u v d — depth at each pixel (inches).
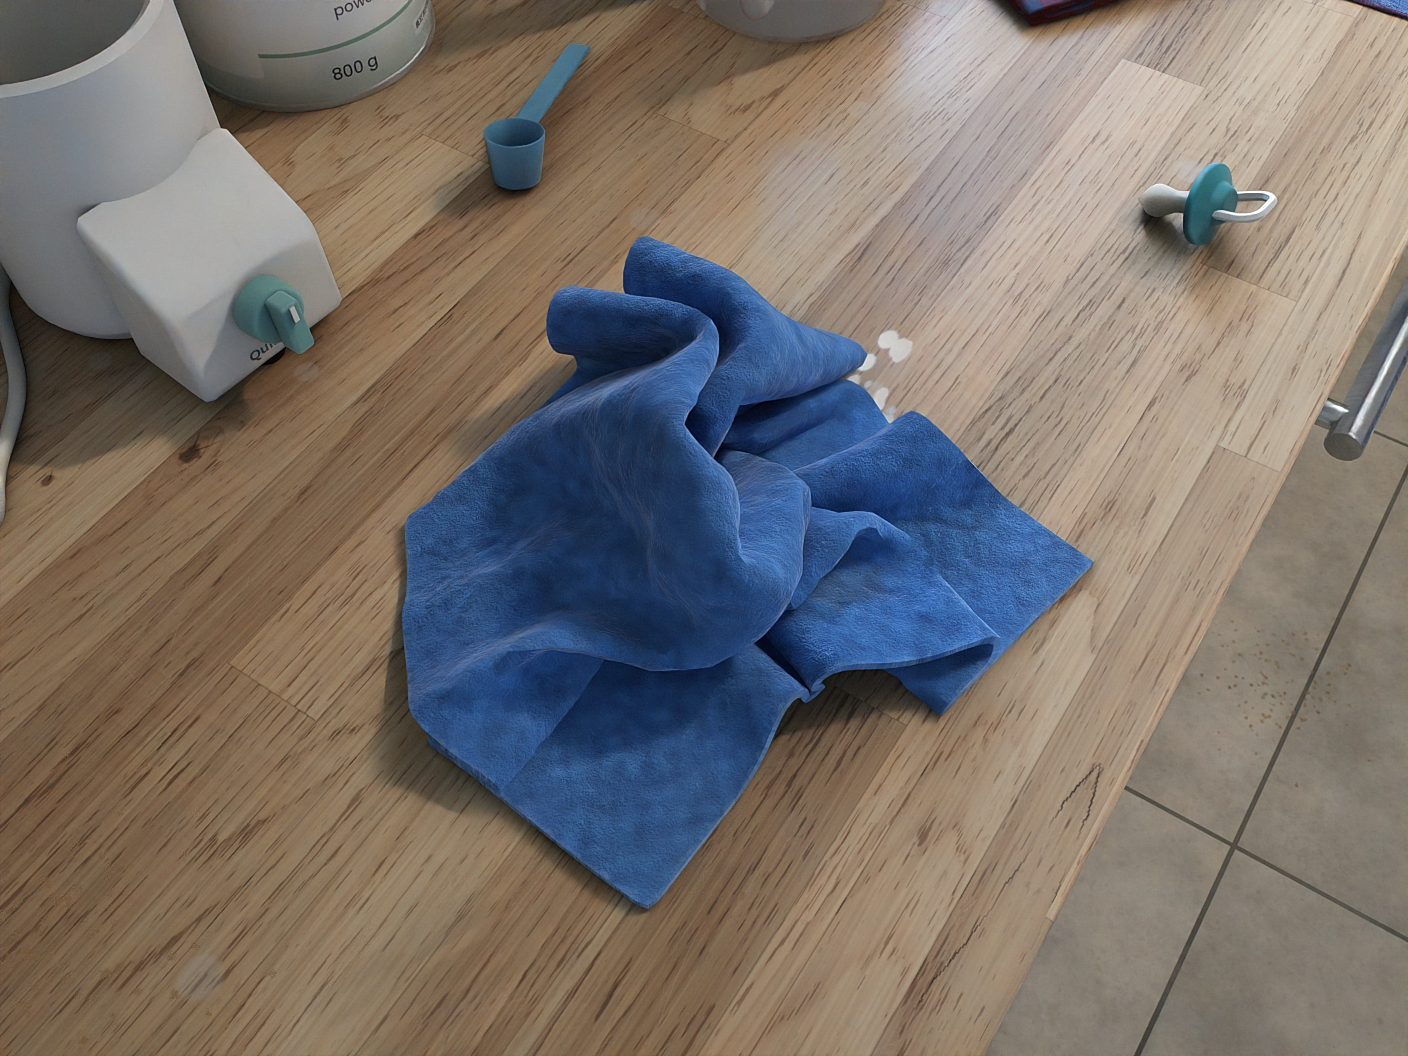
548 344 22.20
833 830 17.37
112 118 19.16
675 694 18.32
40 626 19.30
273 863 17.24
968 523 19.82
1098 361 21.80
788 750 18.01
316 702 18.53
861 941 16.55
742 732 17.78
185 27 25.09
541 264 23.25
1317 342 21.95
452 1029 16.04
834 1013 16.07
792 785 17.73
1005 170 24.41
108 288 20.57
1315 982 51.44
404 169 24.69
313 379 21.85
